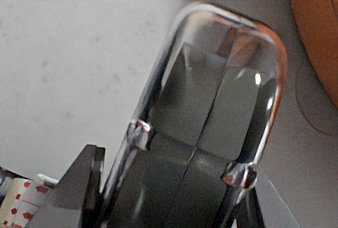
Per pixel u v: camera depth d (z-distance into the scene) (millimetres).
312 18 450
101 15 436
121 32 438
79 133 427
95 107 431
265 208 188
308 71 471
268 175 458
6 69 418
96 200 191
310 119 469
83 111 428
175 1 450
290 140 464
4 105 416
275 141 461
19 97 419
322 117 472
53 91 424
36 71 423
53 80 425
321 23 444
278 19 468
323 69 459
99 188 201
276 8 468
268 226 179
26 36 422
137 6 442
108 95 433
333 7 414
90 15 434
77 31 431
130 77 438
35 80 422
